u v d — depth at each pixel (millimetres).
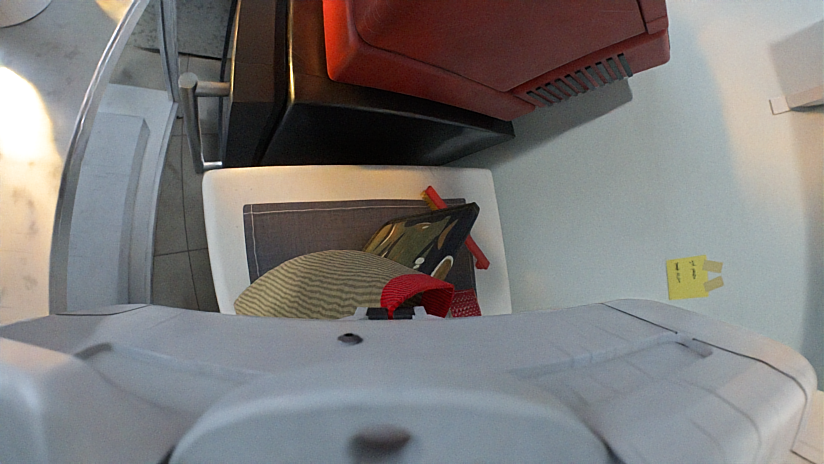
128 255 591
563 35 227
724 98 253
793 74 159
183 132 837
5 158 135
